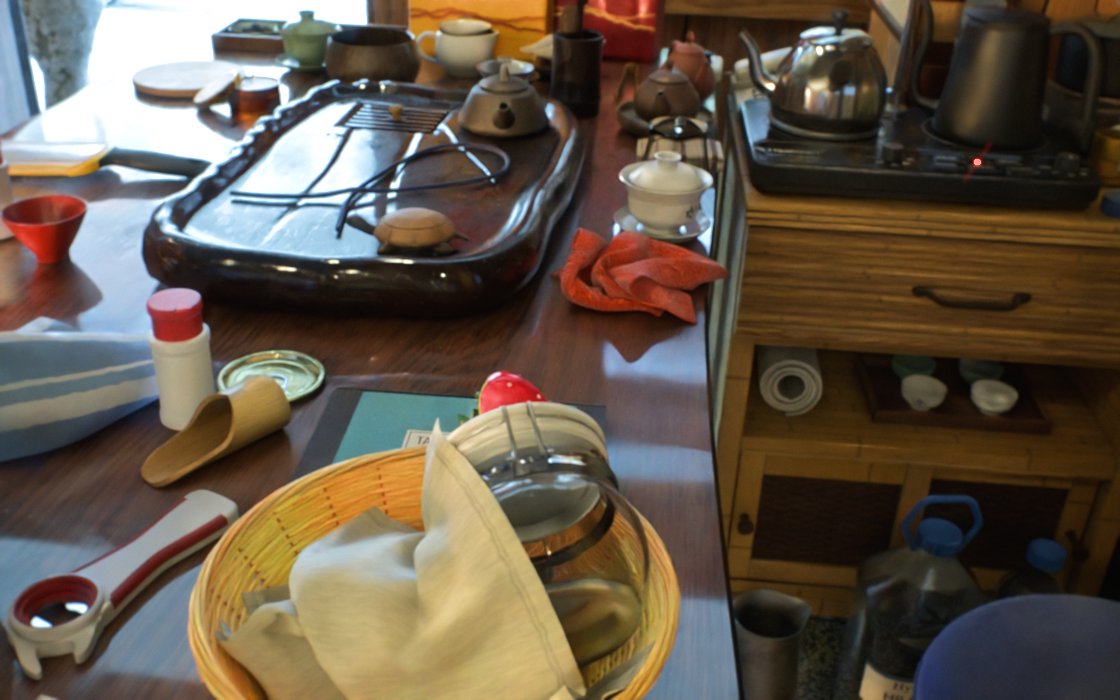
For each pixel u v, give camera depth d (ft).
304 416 2.718
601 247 3.431
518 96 4.159
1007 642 3.395
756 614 5.223
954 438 5.164
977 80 4.597
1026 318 4.621
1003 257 4.514
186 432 2.567
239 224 3.381
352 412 2.662
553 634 1.708
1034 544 4.790
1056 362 4.806
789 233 4.537
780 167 4.434
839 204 4.456
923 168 4.414
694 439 2.683
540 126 4.213
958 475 5.219
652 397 2.849
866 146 4.633
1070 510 5.256
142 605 2.119
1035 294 4.570
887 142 4.512
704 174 3.747
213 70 5.238
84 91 5.039
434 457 1.941
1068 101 5.004
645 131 4.625
